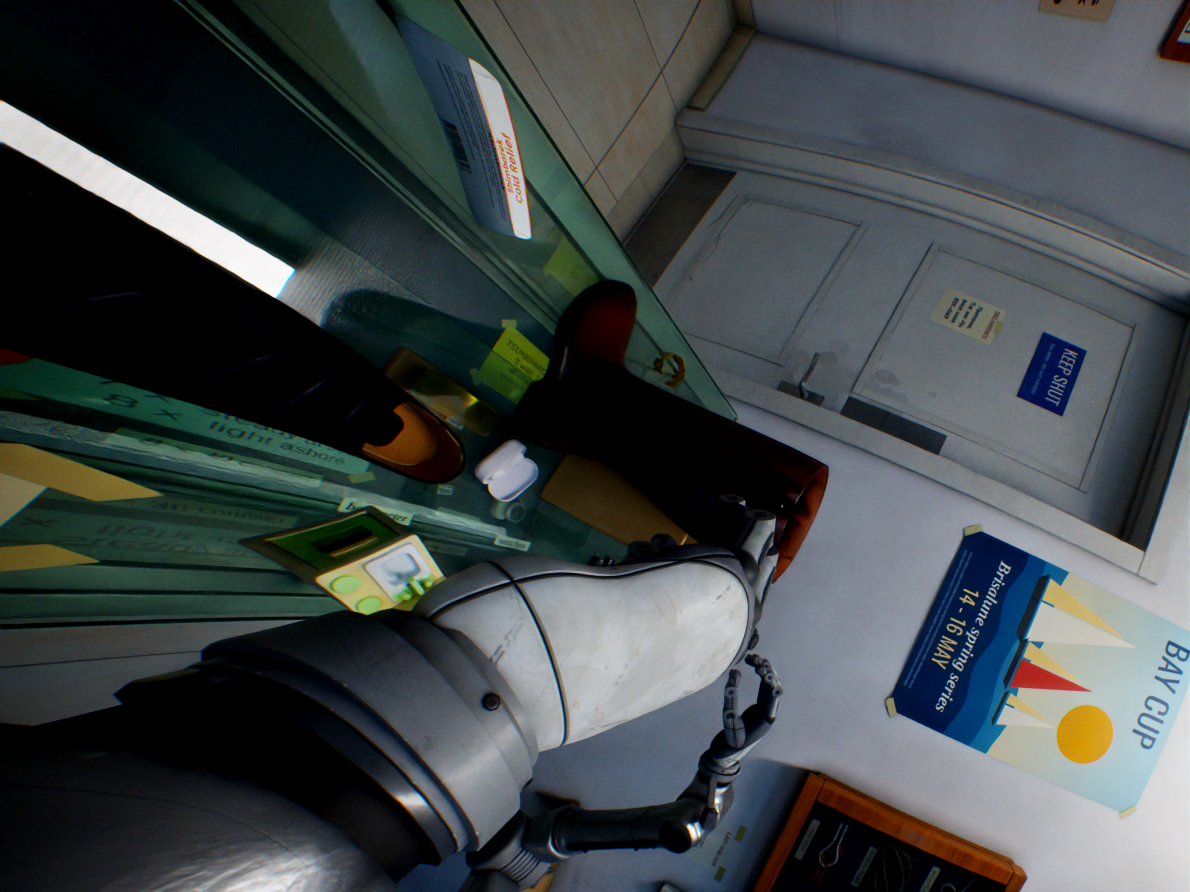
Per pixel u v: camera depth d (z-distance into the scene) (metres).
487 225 0.315
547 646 0.092
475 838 0.070
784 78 1.187
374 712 0.055
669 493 0.417
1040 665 0.923
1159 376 1.091
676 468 0.411
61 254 0.196
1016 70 1.059
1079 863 0.870
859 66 1.172
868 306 1.170
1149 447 1.071
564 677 0.097
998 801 0.900
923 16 1.040
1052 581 0.944
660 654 0.125
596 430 0.440
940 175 1.078
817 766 0.936
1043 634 0.931
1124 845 0.866
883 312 1.165
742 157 1.234
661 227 1.264
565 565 0.102
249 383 0.223
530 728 0.086
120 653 0.730
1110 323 1.118
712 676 0.158
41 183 0.198
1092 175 1.064
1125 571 0.936
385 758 0.056
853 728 0.940
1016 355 1.124
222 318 0.216
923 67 1.138
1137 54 0.950
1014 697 0.920
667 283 1.232
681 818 0.497
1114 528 1.055
